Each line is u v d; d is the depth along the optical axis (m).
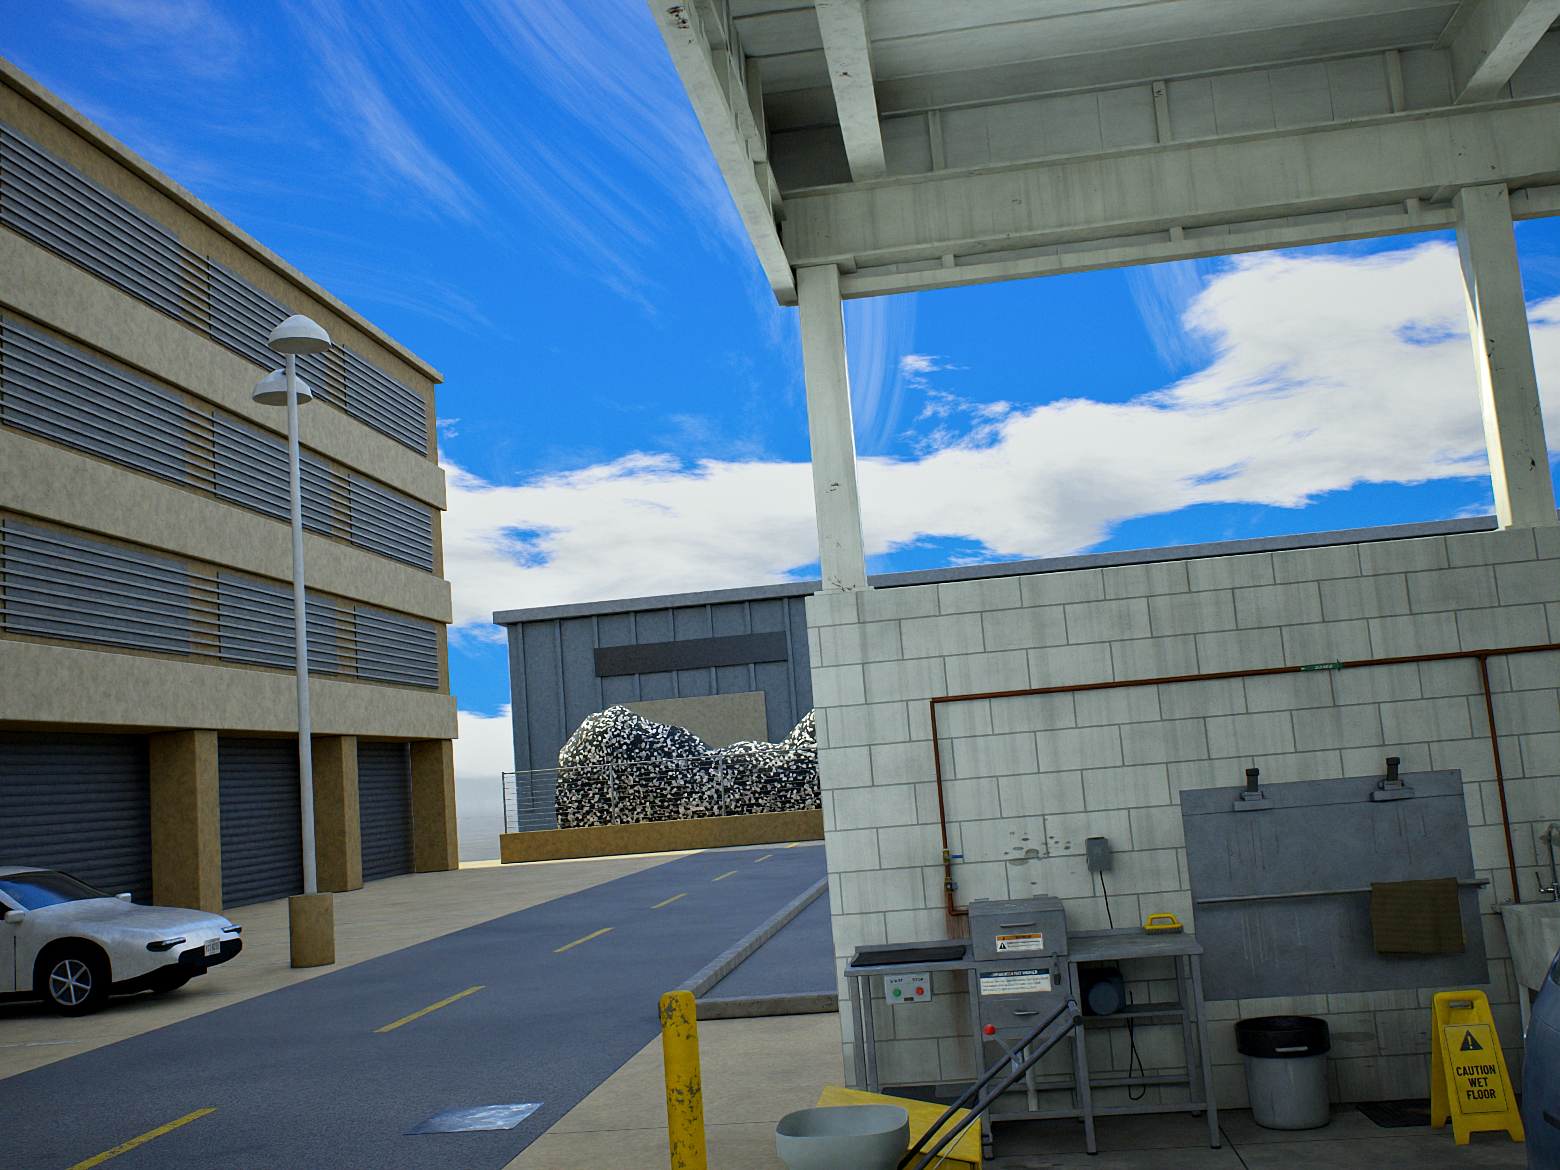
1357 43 7.668
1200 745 7.263
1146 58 7.645
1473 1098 6.199
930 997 6.543
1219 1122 6.830
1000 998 6.563
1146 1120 6.975
